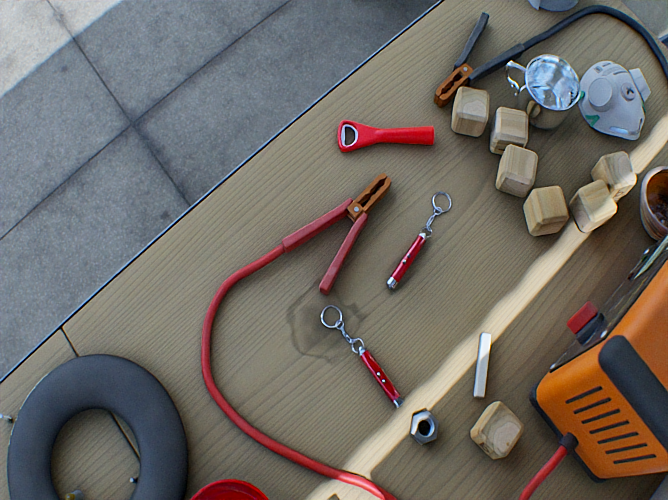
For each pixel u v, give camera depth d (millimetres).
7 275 1690
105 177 1787
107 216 1748
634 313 504
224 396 705
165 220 1744
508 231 769
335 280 748
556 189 738
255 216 774
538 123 792
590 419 574
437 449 687
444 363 718
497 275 751
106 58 1920
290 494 671
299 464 682
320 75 1896
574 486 672
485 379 700
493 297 743
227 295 742
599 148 808
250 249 760
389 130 793
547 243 765
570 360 606
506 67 775
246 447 687
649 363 480
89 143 1823
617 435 544
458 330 730
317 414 699
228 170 1793
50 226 1738
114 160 1804
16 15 1987
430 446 688
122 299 740
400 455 685
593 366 518
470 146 806
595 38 866
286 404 702
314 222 750
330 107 823
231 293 743
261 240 764
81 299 1670
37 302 1666
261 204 779
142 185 1778
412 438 691
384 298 742
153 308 736
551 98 826
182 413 698
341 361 718
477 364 713
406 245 763
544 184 790
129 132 1834
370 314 736
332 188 786
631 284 615
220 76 1895
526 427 694
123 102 1867
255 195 783
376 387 709
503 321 733
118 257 1709
